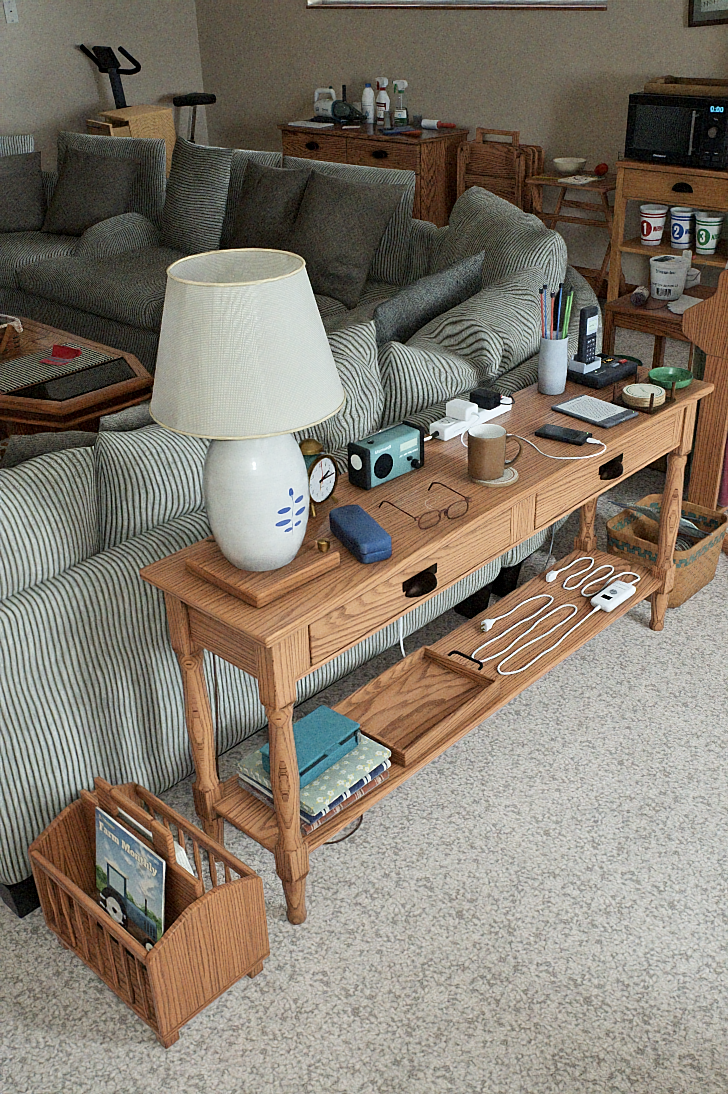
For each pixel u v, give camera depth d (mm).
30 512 1924
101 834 1966
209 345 1598
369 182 4396
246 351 1596
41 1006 1977
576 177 5343
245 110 7197
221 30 7073
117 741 2130
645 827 2326
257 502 1760
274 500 1767
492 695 2452
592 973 2001
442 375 2704
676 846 2274
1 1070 1865
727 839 2287
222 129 7425
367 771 2176
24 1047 1903
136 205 5456
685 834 2304
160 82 7148
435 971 2016
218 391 1613
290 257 1721
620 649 2916
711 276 5339
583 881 2198
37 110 6591
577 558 3017
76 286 4710
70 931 1997
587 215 5695
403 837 2324
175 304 1618
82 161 5429
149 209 5465
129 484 2092
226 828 2365
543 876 2213
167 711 2206
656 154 4840
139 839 1900
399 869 2243
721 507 3437
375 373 2549
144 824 1854
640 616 3056
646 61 5160
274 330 1603
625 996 1955
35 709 1956
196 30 7222
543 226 3586
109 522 2174
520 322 3025
